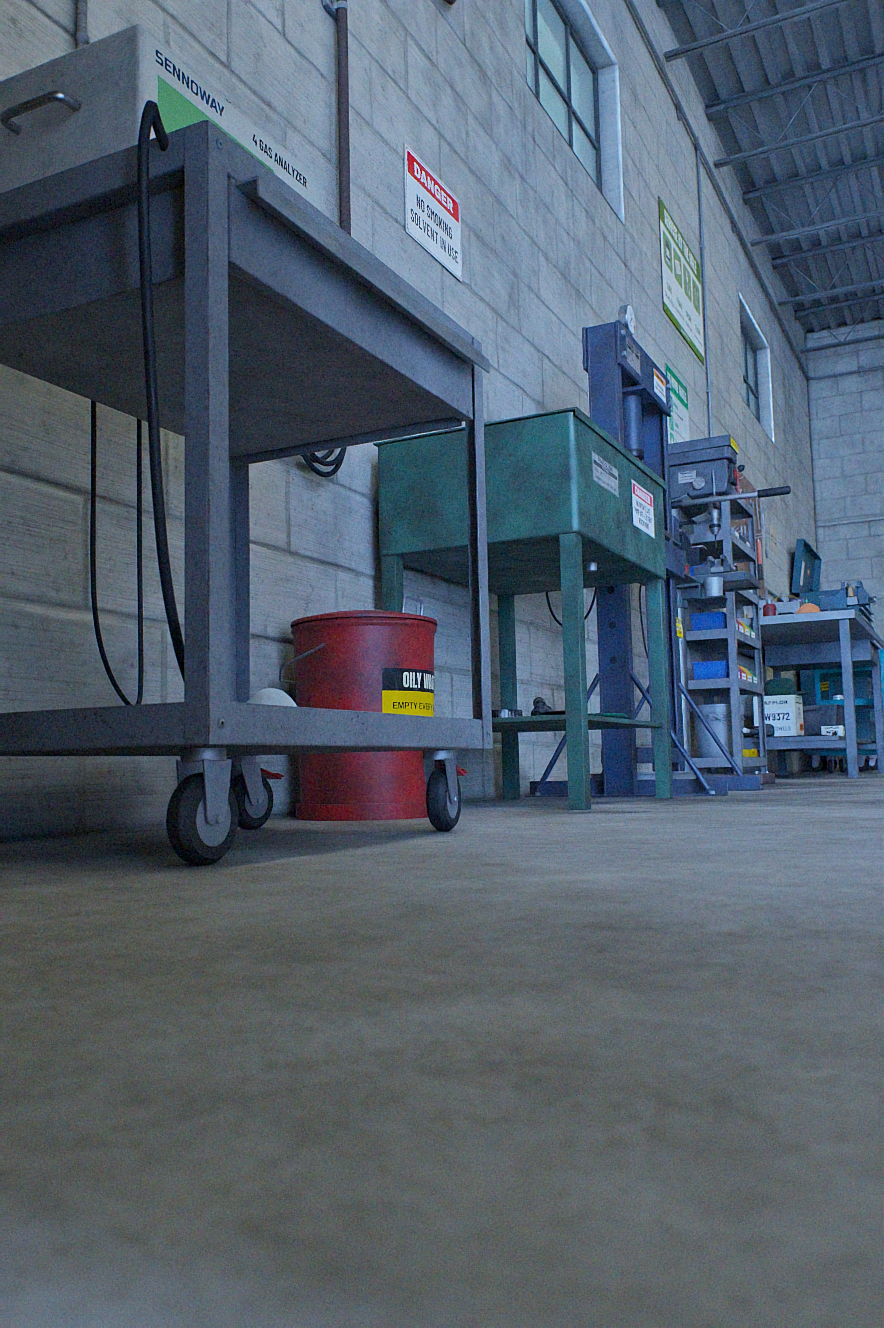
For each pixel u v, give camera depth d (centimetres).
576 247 439.4
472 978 50.9
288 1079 35.0
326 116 267.6
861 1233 22.8
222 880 99.9
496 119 369.6
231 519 197.6
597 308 459.6
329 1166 27.2
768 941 59.6
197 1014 44.7
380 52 295.9
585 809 237.3
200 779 115.7
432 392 161.1
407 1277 21.2
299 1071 35.9
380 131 292.6
